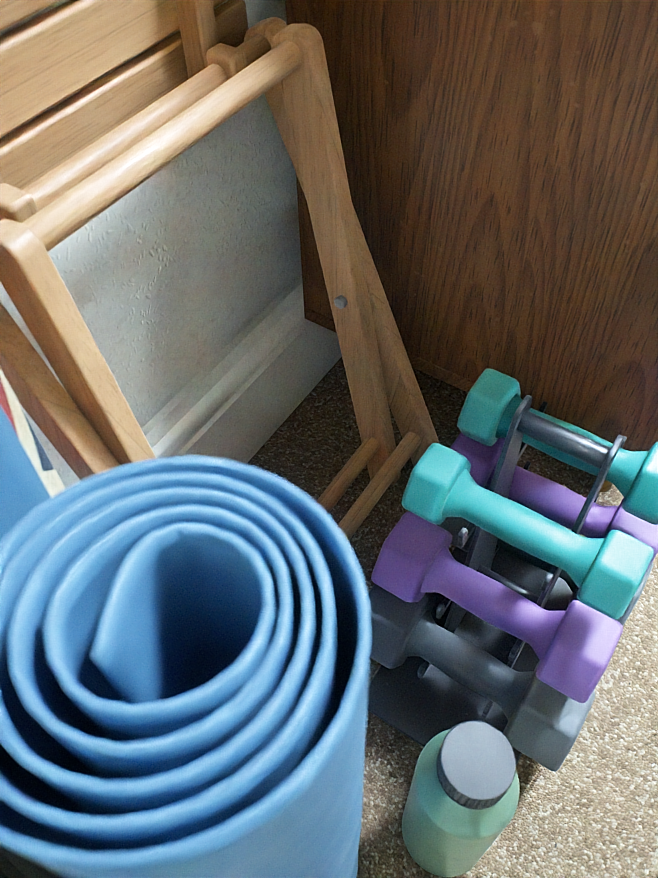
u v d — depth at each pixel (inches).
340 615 11.65
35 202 17.29
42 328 16.72
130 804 8.53
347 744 9.25
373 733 27.84
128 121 19.07
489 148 22.12
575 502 24.86
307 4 22.32
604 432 27.34
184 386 29.61
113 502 10.35
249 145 26.44
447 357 29.36
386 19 21.22
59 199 16.19
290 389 35.99
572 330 24.97
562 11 18.49
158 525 10.36
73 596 9.84
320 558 9.69
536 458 35.33
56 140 18.87
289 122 22.36
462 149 22.65
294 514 10.78
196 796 8.72
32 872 20.18
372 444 31.34
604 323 24.05
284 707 8.78
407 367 29.00
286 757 8.66
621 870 25.05
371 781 26.84
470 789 18.37
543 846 25.51
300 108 21.76
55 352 17.25
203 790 8.68
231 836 7.86
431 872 24.75
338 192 23.26
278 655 9.00
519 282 24.85
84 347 17.06
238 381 31.33
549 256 23.49
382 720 28.11
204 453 31.55
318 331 35.82
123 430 18.81
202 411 30.07
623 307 23.24
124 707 8.63
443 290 27.04
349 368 29.09
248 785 8.23
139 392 27.26
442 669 26.14
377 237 27.10
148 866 7.82
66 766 10.86
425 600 26.23
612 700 28.41
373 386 29.03
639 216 20.93
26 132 18.20
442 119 22.35
